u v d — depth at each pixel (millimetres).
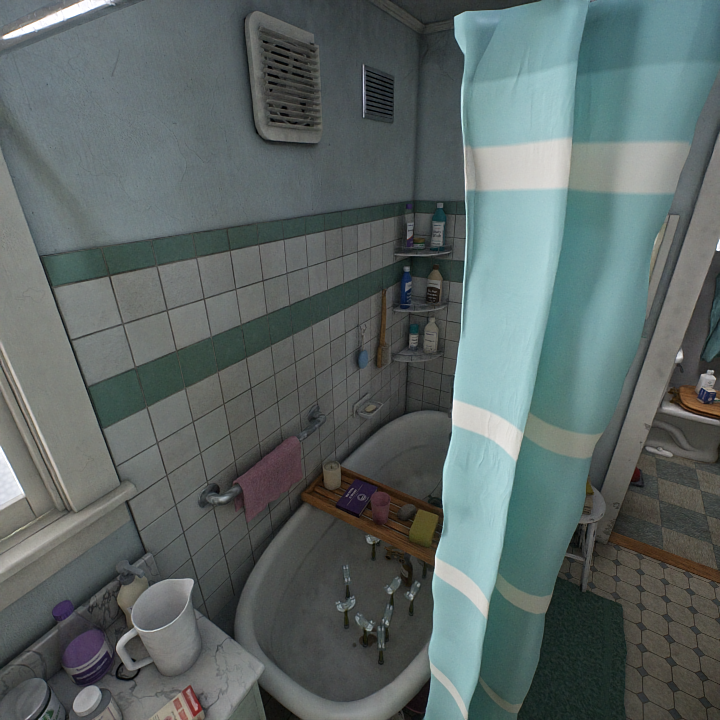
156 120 835
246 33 950
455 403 453
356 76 1370
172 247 919
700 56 255
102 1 376
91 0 380
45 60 659
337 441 1810
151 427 975
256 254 1146
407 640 1515
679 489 2442
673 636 1669
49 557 825
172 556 1121
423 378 2321
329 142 1326
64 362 768
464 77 317
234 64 962
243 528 1367
